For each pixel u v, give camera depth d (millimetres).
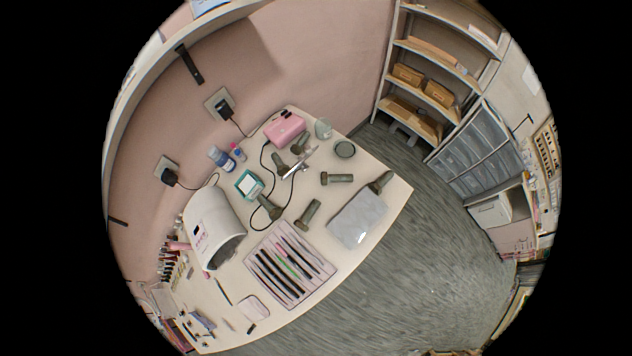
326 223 336
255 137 453
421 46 490
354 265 293
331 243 317
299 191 370
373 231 324
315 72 488
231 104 315
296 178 384
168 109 134
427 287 765
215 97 251
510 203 478
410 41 512
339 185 373
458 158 848
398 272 867
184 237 300
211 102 250
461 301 569
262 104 424
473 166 742
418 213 1048
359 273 893
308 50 368
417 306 694
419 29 447
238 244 308
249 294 251
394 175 379
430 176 1176
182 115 190
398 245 959
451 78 629
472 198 919
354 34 411
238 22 116
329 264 293
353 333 641
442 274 790
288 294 259
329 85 619
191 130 246
